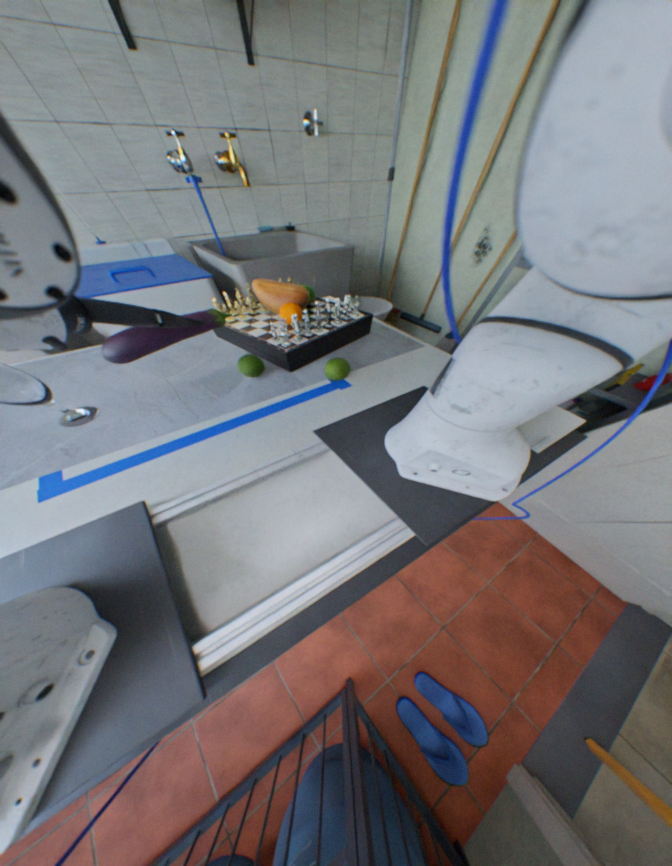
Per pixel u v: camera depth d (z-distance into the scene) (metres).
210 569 0.277
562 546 0.916
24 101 0.587
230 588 0.265
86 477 0.355
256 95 0.757
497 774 0.604
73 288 0.098
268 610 0.234
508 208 0.937
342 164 1.019
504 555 0.935
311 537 0.301
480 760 0.618
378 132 0.991
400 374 0.524
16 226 0.072
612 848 0.540
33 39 0.538
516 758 0.620
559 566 0.910
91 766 0.168
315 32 0.717
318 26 0.711
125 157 0.728
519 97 0.754
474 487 0.302
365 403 0.463
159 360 0.555
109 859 0.530
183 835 0.533
